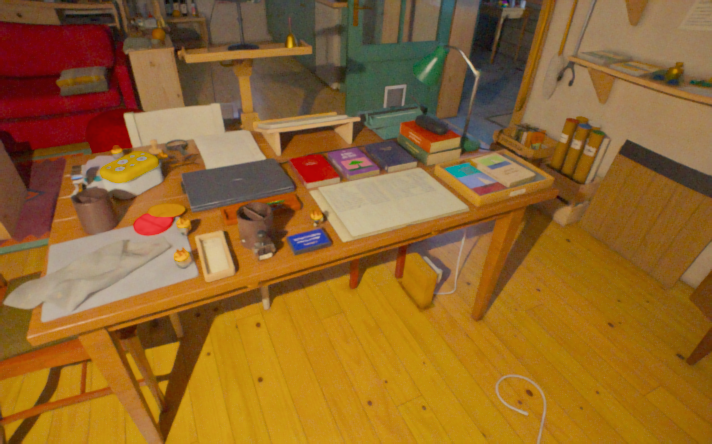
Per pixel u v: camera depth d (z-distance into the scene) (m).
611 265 2.248
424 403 1.541
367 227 1.180
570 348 1.776
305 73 5.047
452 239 2.381
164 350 1.685
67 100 2.948
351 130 1.647
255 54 1.632
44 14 4.007
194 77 4.723
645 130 2.167
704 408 1.575
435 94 3.709
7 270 2.024
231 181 1.342
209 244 1.096
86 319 0.882
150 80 3.131
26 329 1.189
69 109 2.985
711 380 1.676
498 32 5.535
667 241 2.091
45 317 0.874
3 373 1.136
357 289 2.011
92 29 3.231
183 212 1.205
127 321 1.009
